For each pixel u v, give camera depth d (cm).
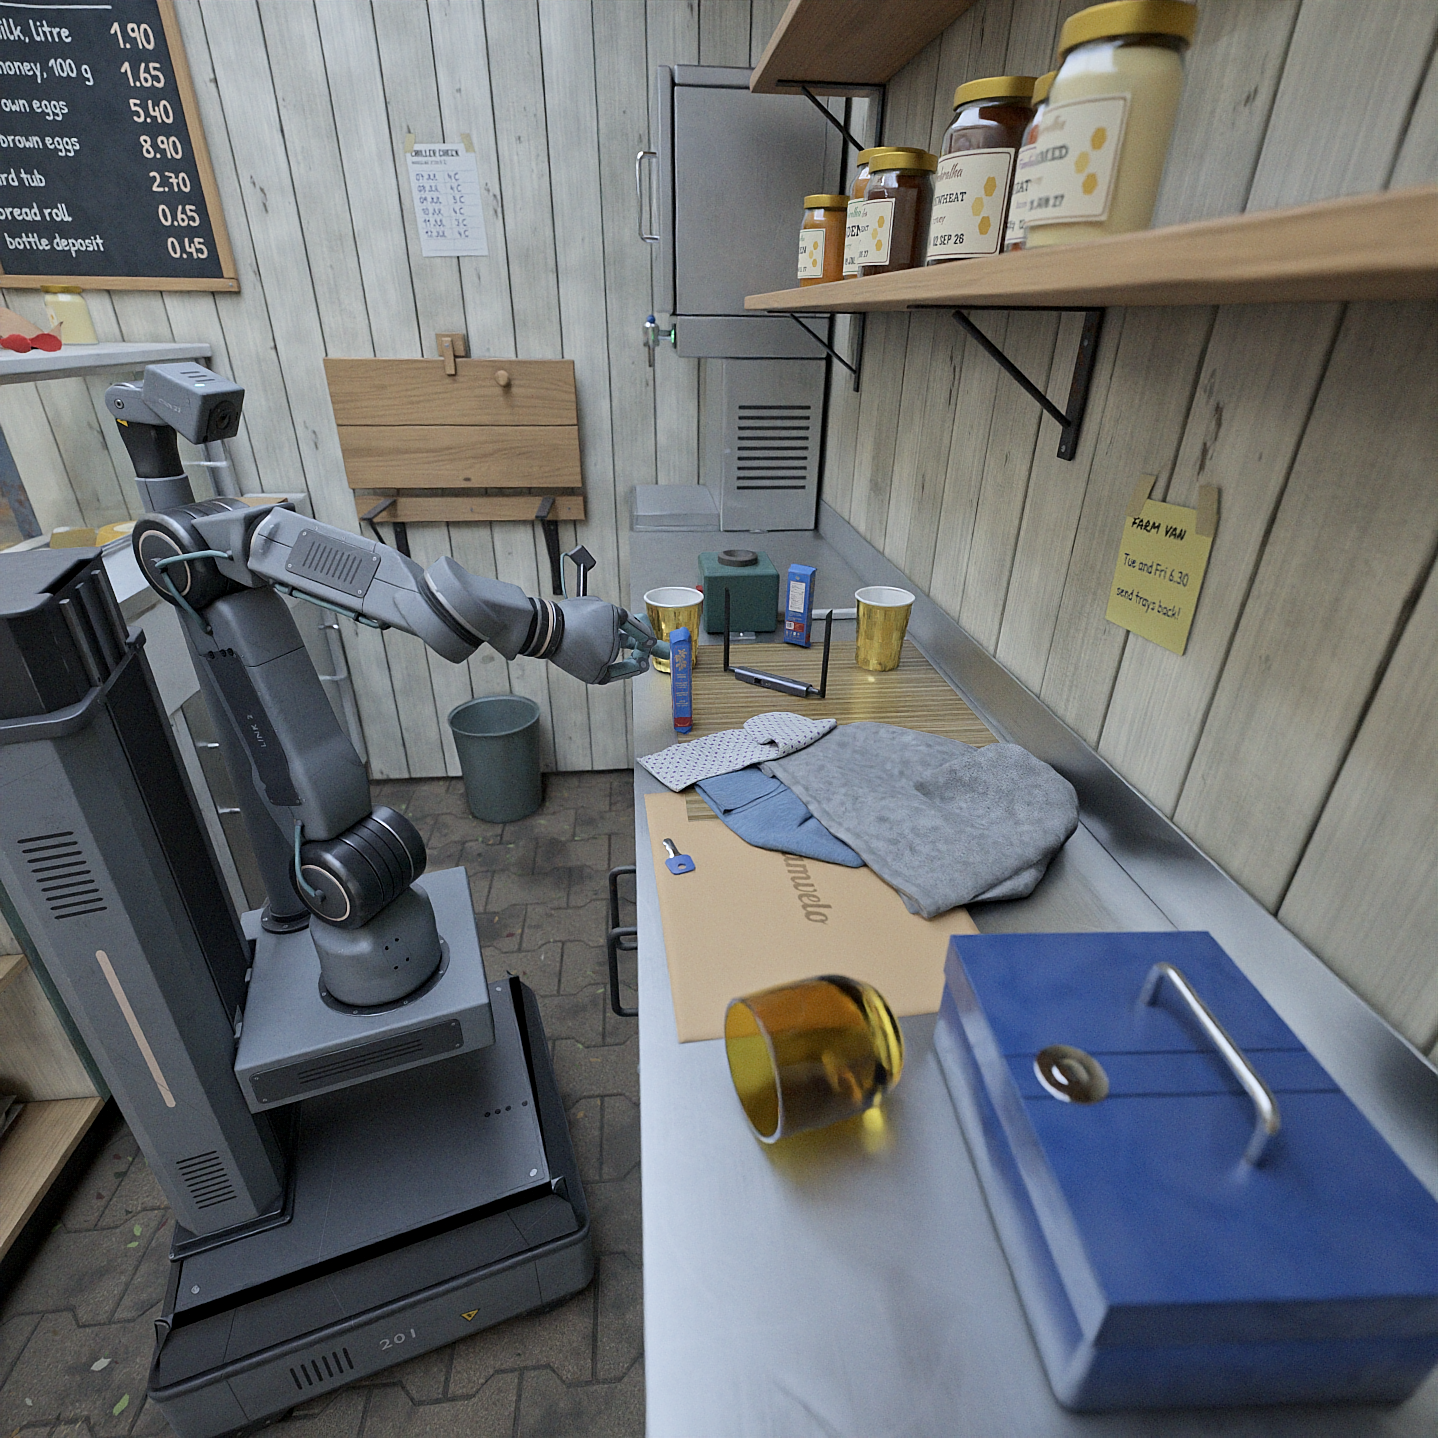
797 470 166.2
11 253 170.2
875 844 66.1
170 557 77.3
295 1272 95.2
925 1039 50.8
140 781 78.4
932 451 107.3
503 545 211.4
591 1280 118.1
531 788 224.1
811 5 90.3
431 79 165.0
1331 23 45.3
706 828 71.4
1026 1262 36.5
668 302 149.3
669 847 68.4
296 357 185.9
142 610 131.1
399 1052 97.4
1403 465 42.0
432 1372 107.6
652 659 103.5
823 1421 33.1
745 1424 33.0
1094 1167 34.1
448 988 101.1
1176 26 39.6
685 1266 38.5
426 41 162.1
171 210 169.6
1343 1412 33.6
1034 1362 35.1
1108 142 41.6
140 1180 130.8
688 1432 32.7
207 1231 97.1
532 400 190.3
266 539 74.2
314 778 87.6
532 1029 132.5
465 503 202.0
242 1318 93.1
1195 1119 36.2
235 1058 92.8
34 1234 121.1
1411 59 40.8
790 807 71.8
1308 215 24.4
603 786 242.2
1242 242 27.0
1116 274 34.0
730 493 166.9
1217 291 33.1
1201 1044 40.0
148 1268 118.8
